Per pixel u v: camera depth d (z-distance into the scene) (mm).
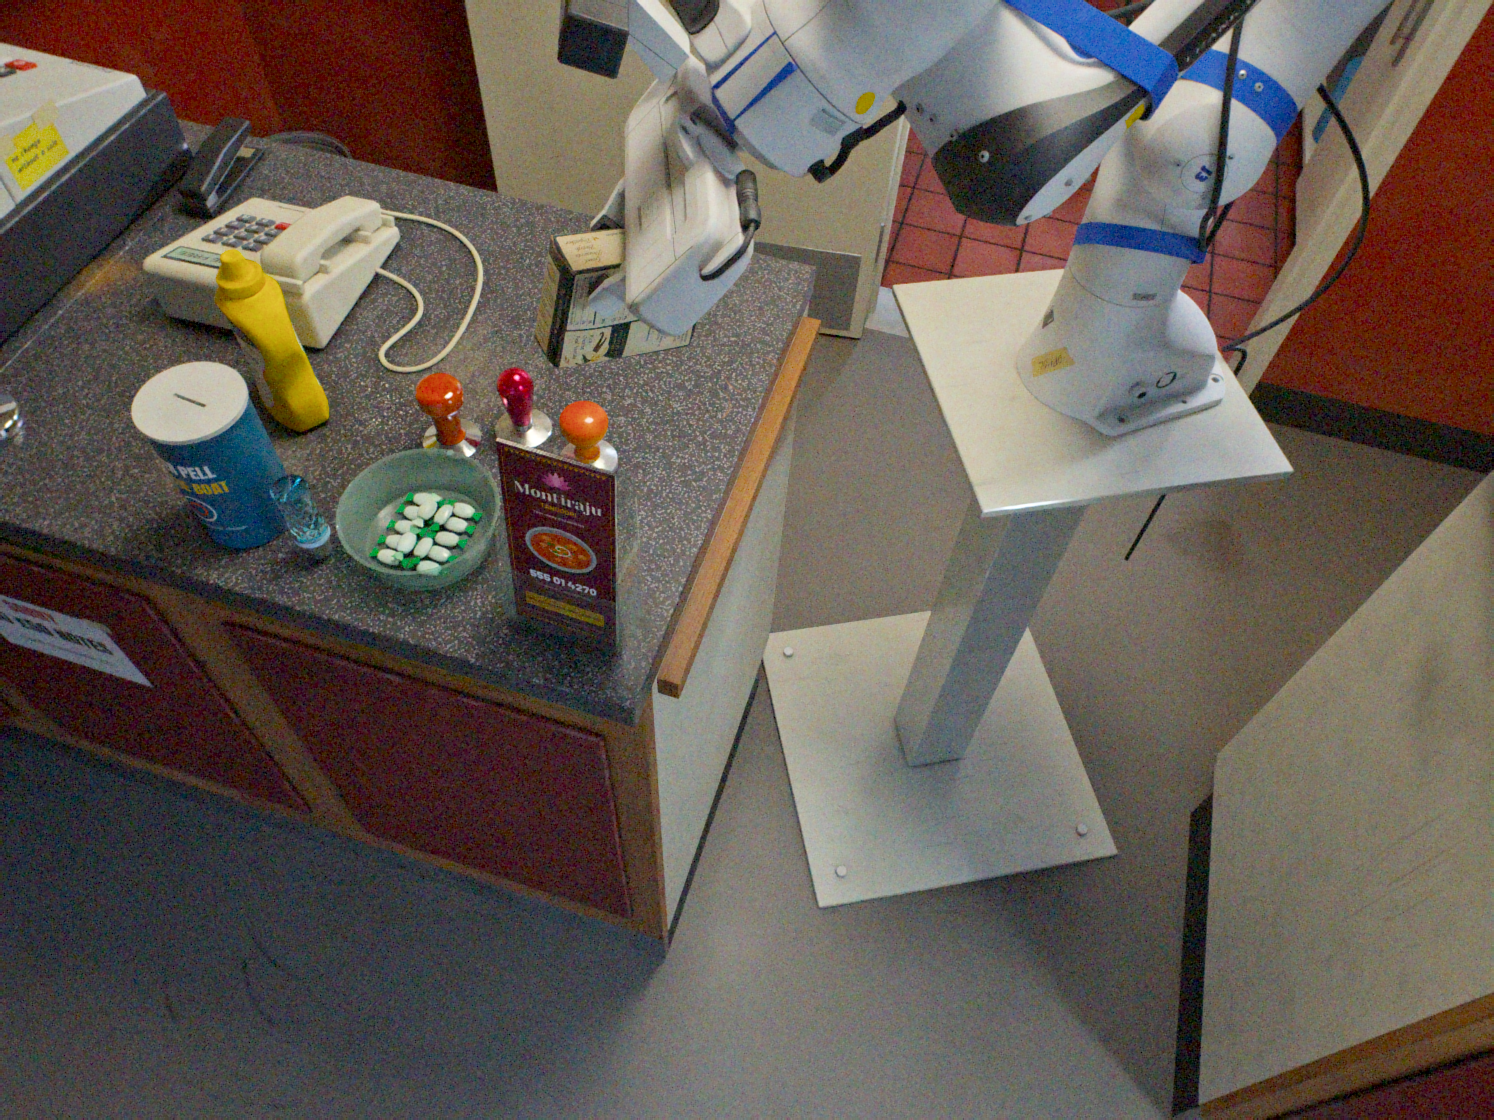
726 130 645
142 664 1260
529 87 2112
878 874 1759
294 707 1219
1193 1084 1531
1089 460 1080
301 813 1629
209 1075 1557
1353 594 2145
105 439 1061
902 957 1695
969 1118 1565
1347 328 2170
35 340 1136
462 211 1291
